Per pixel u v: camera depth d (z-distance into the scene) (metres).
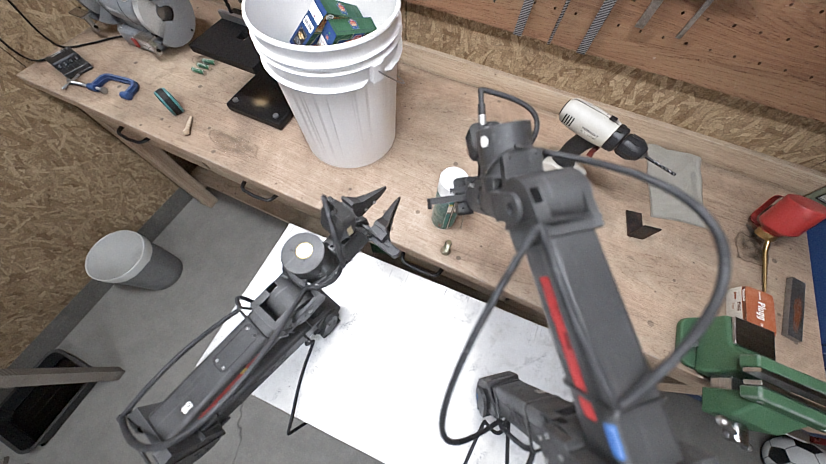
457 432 0.596
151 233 1.645
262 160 0.824
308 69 0.530
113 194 1.393
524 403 0.377
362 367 0.643
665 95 0.764
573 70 0.809
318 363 0.644
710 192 0.807
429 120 0.899
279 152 0.837
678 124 0.809
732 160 0.810
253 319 0.426
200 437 0.416
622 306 0.239
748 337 0.556
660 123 0.817
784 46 0.581
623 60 0.716
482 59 0.893
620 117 0.843
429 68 0.978
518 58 0.845
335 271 0.449
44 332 1.359
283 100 0.885
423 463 0.573
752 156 0.780
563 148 0.690
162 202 1.631
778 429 0.487
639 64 0.709
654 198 0.791
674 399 1.387
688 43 0.638
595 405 0.224
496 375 0.539
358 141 0.723
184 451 0.385
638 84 0.770
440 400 0.619
